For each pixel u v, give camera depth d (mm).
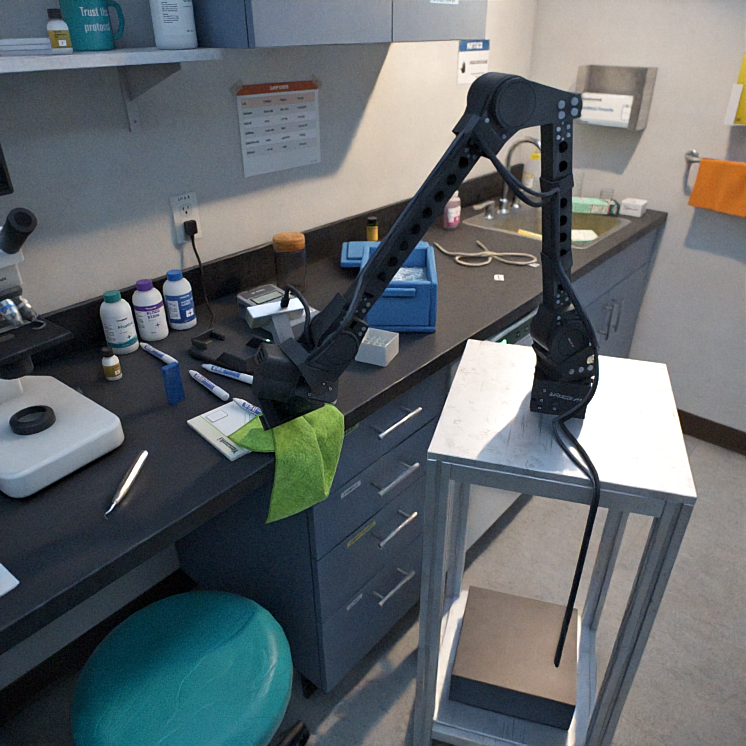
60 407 1052
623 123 2220
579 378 1058
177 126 1386
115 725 900
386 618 1619
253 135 1550
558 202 878
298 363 848
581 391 1049
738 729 1517
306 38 1193
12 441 966
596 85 2315
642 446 1003
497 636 1471
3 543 850
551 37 2355
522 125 790
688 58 2088
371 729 1527
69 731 1520
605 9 2195
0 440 969
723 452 2504
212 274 1564
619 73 2246
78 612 1619
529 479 967
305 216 1782
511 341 1638
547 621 1507
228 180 1539
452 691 1417
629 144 2323
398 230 808
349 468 1243
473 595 1577
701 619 1802
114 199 1330
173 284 1389
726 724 1528
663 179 2293
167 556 1803
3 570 803
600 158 2414
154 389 1208
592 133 2397
